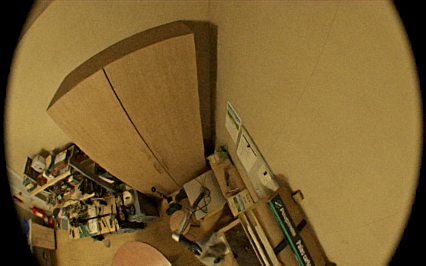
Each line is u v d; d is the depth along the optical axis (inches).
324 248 14.45
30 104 11.99
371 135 6.87
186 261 56.31
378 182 5.86
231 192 47.18
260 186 36.04
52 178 20.96
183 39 22.07
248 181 44.87
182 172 62.02
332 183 13.23
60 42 13.43
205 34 36.42
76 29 15.14
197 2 28.10
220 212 73.68
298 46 13.43
